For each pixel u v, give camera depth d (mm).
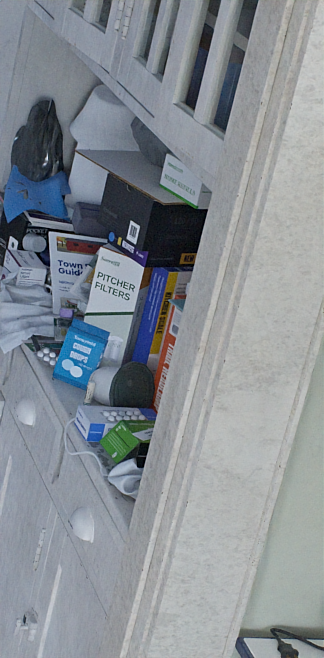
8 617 3182
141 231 2825
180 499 2284
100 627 2643
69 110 3572
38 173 3472
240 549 2328
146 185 2861
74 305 3233
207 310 2214
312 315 2201
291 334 2203
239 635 2420
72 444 2832
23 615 3060
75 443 2763
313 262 2166
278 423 2257
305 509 2360
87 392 2872
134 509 2446
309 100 2065
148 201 2805
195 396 2257
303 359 2226
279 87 2084
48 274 3342
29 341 3112
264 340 2194
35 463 3079
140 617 2379
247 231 2139
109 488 2599
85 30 2978
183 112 2449
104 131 3382
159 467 2331
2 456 3304
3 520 3281
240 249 2155
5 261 3377
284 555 2383
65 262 3281
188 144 2427
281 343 2204
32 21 3462
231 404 2220
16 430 3224
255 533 2325
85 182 3431
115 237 2921
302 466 2326
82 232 3355
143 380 2880
